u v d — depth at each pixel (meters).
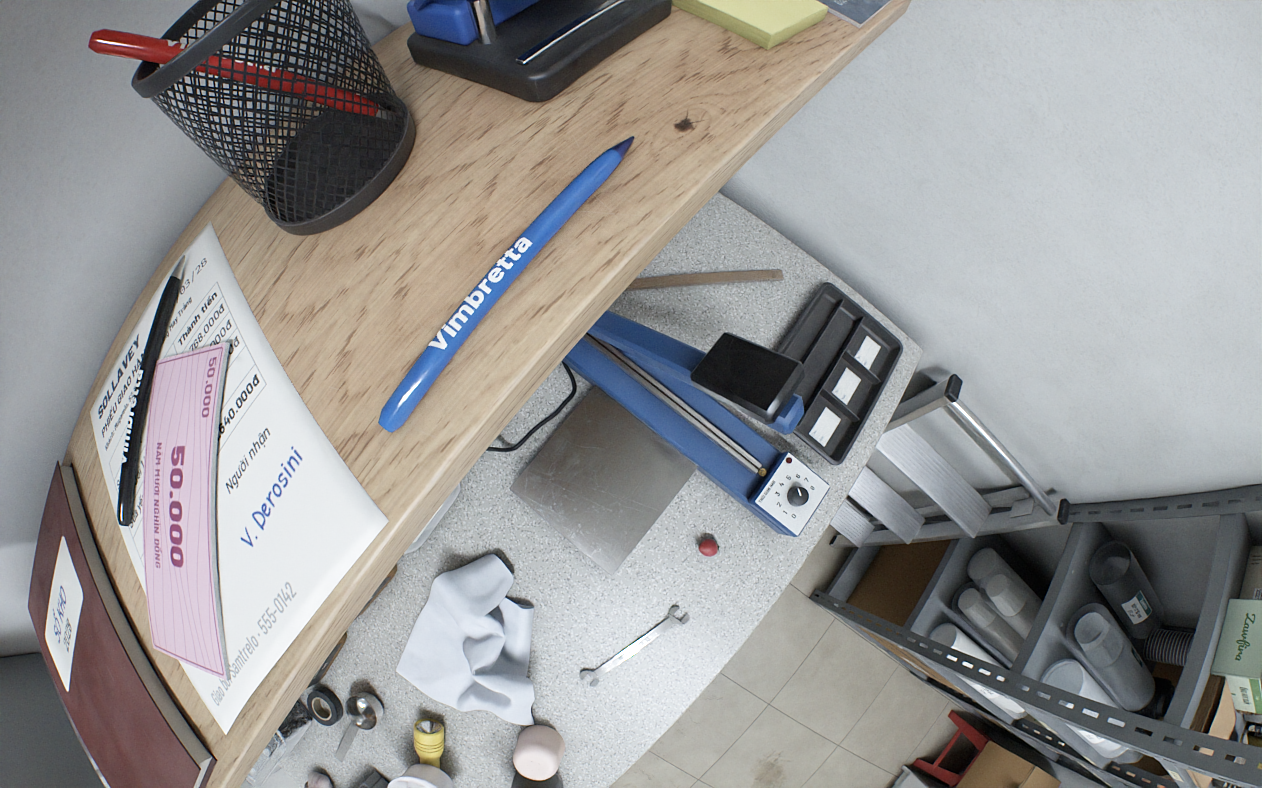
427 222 0.145
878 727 1.188
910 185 0.424
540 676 0.491
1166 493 0.329
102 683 0.078
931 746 1.146
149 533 0.108
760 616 0.513
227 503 0.117
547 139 0.154
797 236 0.654
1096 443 0.426
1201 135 0.101
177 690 0.095
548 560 0.529
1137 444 0.351
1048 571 0.749
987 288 0.442
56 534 0.093
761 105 0.162
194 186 0.144
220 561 0.111
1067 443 0.482
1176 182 0.150
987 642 0.766
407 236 0.143
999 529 0.666
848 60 0.197
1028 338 0.436
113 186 0.097
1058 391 0.443
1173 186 0.155
